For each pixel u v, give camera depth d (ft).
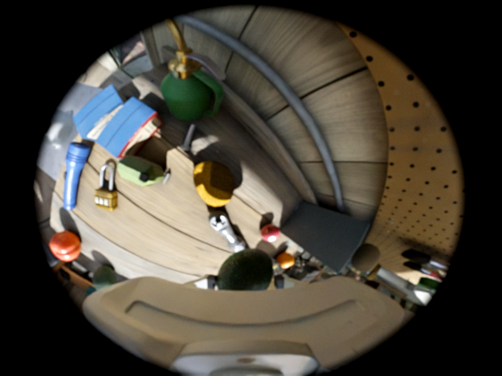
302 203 1.100
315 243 0.710
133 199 0.469
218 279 0.295
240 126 0.645
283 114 0.482
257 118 0.535
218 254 0.837
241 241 0.768
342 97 0.210
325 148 0.460
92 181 0.292
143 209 0.518
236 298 0.168
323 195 0.939
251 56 0.186
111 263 0.395
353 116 0.245
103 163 0.317
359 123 0.249
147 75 0.237
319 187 0.883
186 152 0.557
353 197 0.624
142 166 0.334
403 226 0.278
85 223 0.276
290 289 0.197
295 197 1.046
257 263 0.338
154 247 0.583
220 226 0.611
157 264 0.612
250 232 0.916
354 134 0.306
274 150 0.694
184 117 0.445
